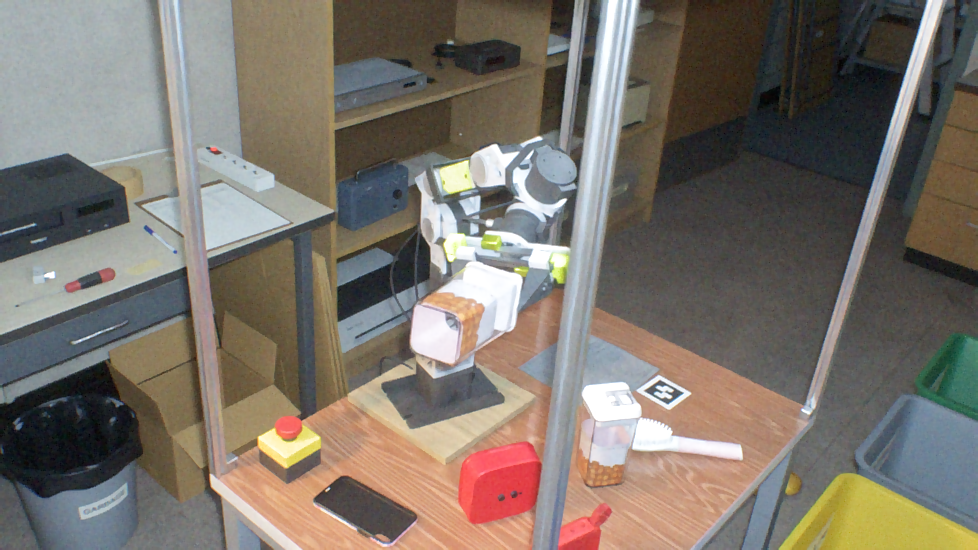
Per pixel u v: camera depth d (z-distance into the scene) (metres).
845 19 6.044
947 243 3.583
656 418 1.575
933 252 3.631
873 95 5.882
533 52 2.914
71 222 1.896
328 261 2.501
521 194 1.163
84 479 1.952
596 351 1.736
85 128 2.225
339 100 2.357
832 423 2.782
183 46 1.052
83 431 2.175
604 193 0.718
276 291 2.403
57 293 1.739
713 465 1.478
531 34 2.895
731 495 1.419
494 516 1.322
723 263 3.658
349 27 2.733
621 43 0.650
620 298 3.351
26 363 1.706
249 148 2.570
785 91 5.346
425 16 2.964
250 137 2.548
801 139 5.032
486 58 2.741
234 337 2.458
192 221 1.154
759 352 3.101
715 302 3.378
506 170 1.161
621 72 0.670
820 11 5.280
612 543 1.311
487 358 1.696
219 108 2.503
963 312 3.454
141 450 2.075
